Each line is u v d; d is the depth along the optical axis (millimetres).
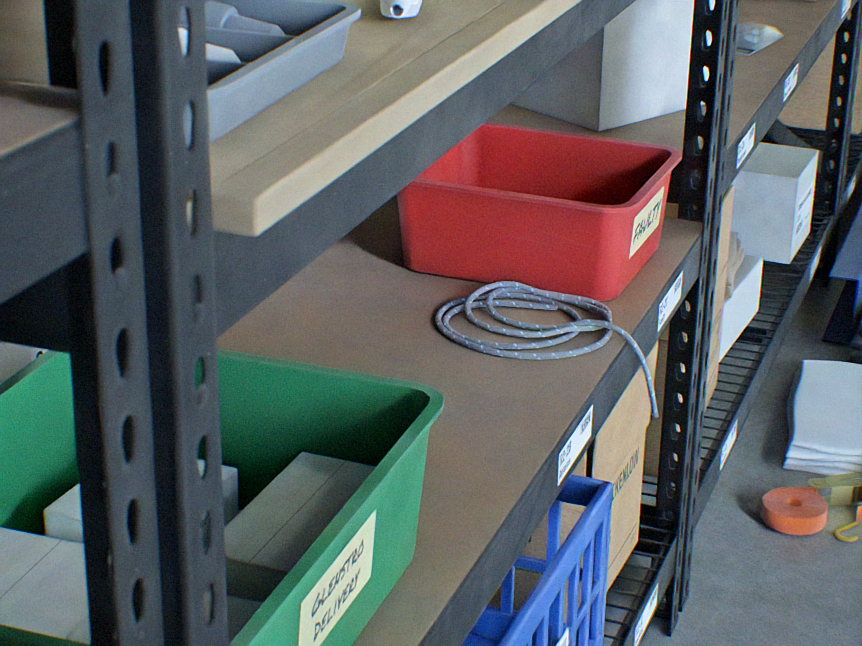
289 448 1254
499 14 1058
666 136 1987
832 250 3121
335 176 812
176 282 719
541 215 1656
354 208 901
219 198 740
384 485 1114
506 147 1864
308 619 1021
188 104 783
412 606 1172
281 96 869
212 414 772
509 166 1869
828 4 2639
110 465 690
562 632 1751
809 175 2876
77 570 1078
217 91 781
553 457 1392
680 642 2058
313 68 902
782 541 2281
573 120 2024
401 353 1558
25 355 1355
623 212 1633
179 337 730
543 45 1184
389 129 869
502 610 1771
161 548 771
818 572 2210
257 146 801
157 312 723
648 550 2076
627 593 1898
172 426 743
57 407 1253
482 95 1074
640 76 2017
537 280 1690
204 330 751
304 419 1242
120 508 703
